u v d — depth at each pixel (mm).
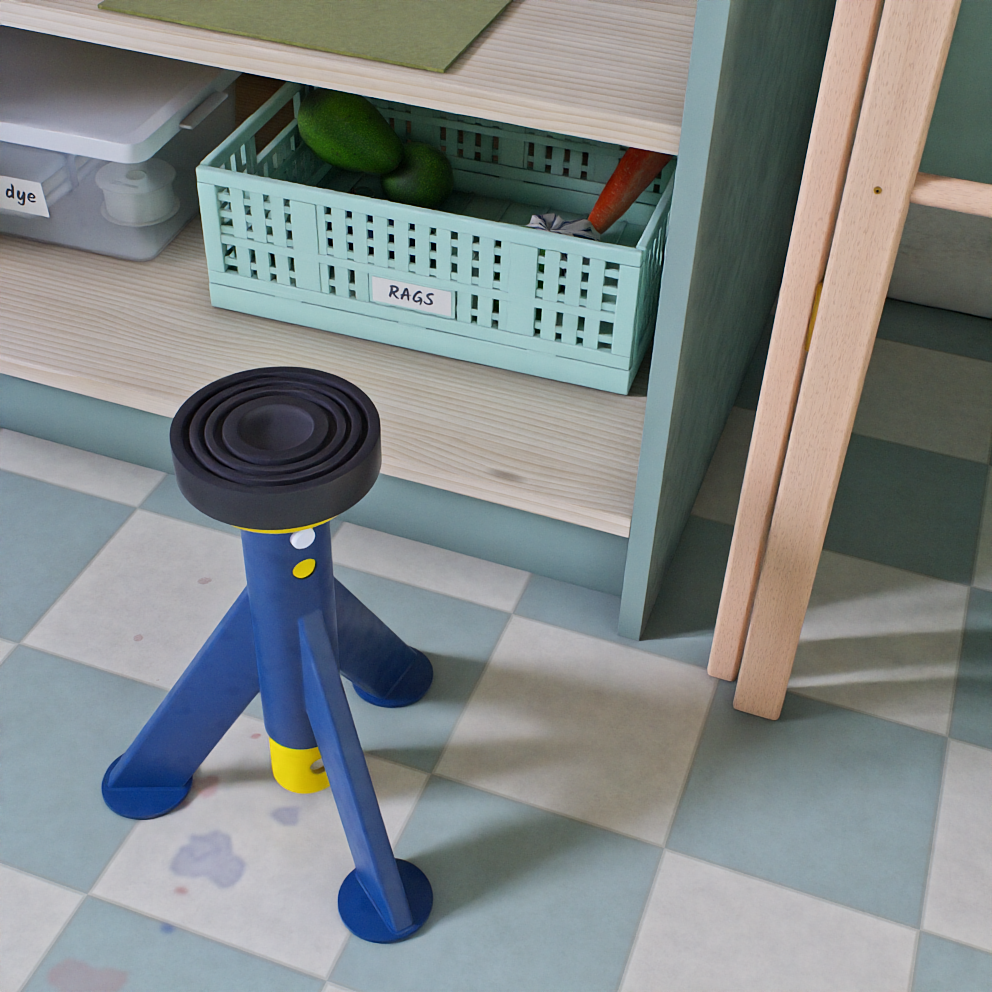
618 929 858
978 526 1156
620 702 998
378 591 1077
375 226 1055
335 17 885
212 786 931
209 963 833
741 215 986
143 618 1047
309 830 907
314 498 704
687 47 874
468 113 830
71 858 885
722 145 820
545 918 862
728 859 899
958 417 1271
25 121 1138
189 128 1168
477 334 1086
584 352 1064
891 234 729
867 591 1093
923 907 877
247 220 1091
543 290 1043
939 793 945
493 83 825
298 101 1216
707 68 751
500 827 913
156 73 1221
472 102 825
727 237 944
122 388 1072
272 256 1217
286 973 829
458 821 915
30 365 1092
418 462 1013
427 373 1098
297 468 711
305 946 843
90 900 863
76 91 1188
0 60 1230
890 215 723
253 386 765
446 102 831
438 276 1066
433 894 873
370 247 1167
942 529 1152
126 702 984
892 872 896
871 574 1108
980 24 1241
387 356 1114
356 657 919
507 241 1024
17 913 855
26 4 894
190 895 867
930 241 1366
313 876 880
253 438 737
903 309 1408
